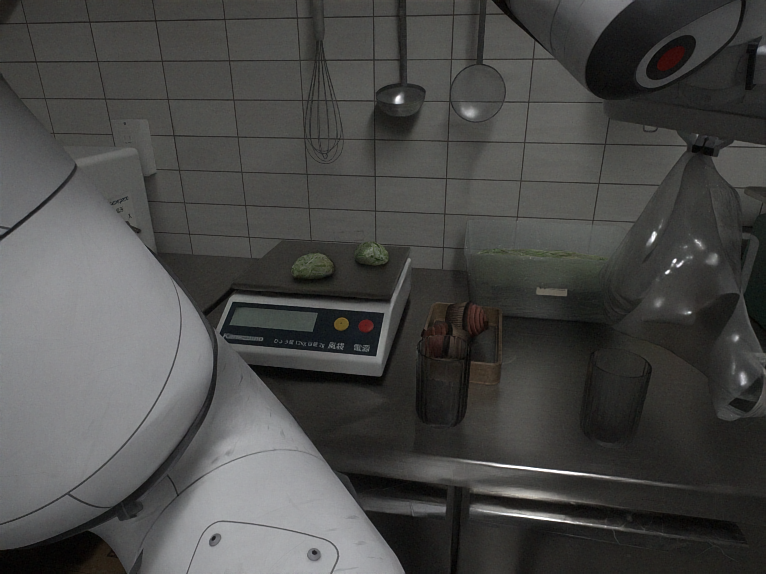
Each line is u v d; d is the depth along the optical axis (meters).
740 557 0.540
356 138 1.057
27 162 0.141
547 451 0.591
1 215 0.130
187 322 0.187
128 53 1.071
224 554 0.201
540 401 0.680
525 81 0.961
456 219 1.086
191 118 1.101
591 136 0.978
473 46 0.954
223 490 0.229
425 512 0.593
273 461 0.247
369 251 0.865
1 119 0.138
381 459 0.597
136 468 0.165
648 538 0.551
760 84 0.430
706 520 0.564
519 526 0.576
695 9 0.310
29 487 0.145
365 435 0.617
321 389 0.707
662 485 0.545
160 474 0.182
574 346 0.815
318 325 0.754
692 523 0.560
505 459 0.579
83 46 1.082
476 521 0.584
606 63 0.338
